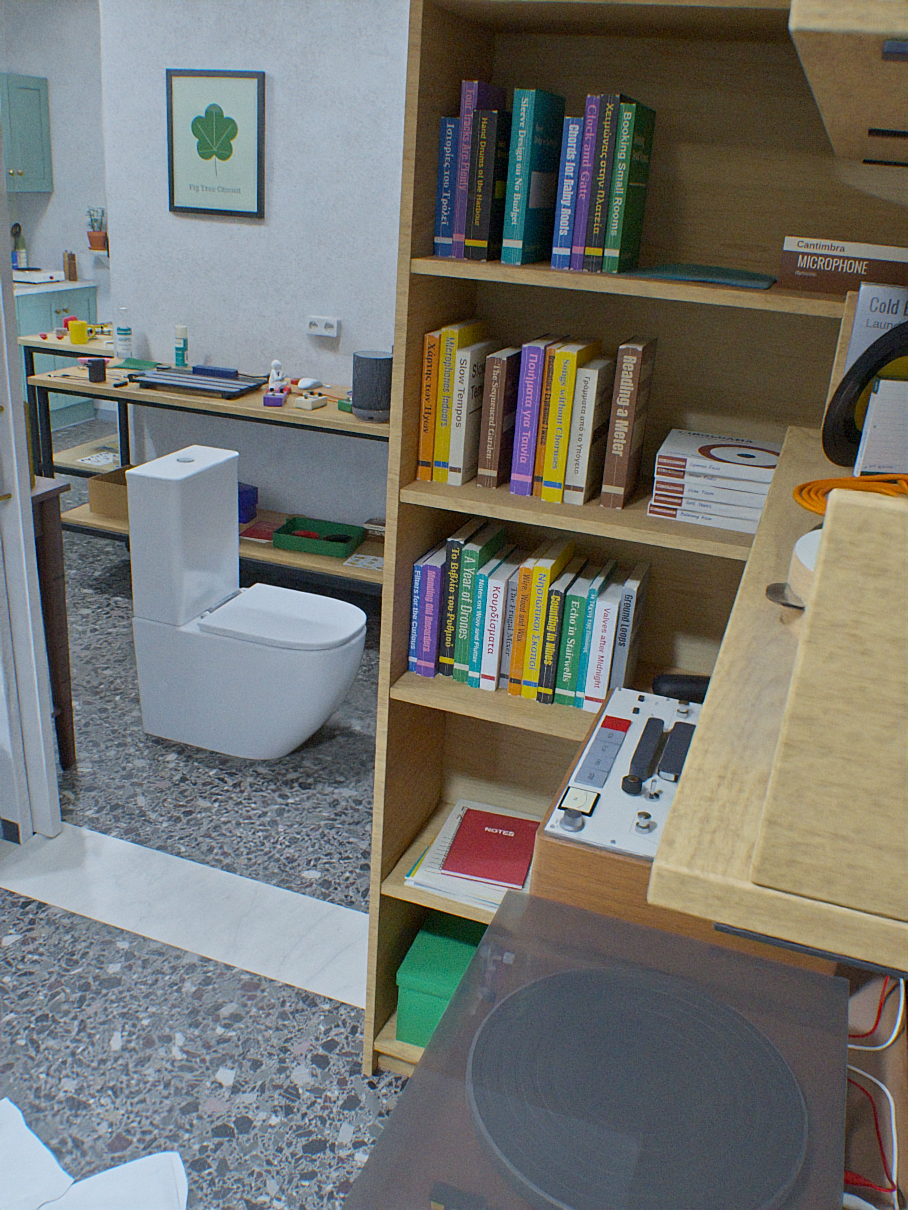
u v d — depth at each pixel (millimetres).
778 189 1572
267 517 4347
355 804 2979
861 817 411
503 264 1493
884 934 425
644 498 1661
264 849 2756
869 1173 947
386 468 4224
